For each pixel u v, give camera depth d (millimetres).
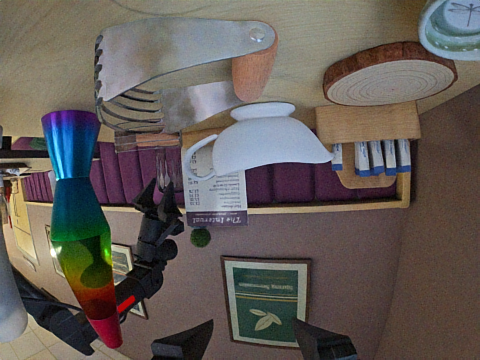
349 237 1032
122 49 92
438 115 545
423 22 62
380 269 978
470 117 362
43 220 2131
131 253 1509
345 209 878
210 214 476
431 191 648
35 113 180
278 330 1171
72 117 206
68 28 79
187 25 97
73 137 213
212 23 100
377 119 272
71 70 125
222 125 420
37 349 1281
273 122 278
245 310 1233
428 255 638
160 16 95
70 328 225
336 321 1065
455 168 477
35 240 2355
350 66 151
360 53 140
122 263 1563
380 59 127
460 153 442
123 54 92
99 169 1378
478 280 292
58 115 194
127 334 1707
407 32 100
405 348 619
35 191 1913
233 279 1243
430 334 461
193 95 202
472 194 385
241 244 1226
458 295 374
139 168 1261
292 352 1163
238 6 96
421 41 79
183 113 204
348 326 1041
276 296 1163
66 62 112
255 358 1254
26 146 1277
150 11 89
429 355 399
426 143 665
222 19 107
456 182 474
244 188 457
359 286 1019
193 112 203
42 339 1530
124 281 414
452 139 480
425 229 687
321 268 1087
